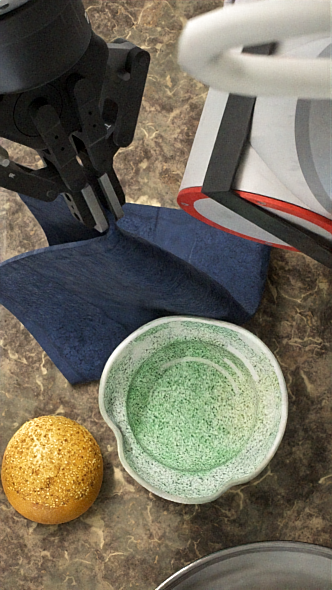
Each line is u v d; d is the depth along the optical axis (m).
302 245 0.852
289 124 0.777
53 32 0.708
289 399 0.990
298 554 0.966
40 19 0.700
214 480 0.939
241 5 0.260
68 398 0.991
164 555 0.974
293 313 1.000
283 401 0.933
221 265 0.987
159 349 0.958
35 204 0.893
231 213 0.850
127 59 0.783
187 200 0.850
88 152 0.795
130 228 1.005
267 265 0.985
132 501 0.980
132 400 0.965
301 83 0.291
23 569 0.973
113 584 0.971
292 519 0.978
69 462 0.948
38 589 0.971
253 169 0.802
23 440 0.956
